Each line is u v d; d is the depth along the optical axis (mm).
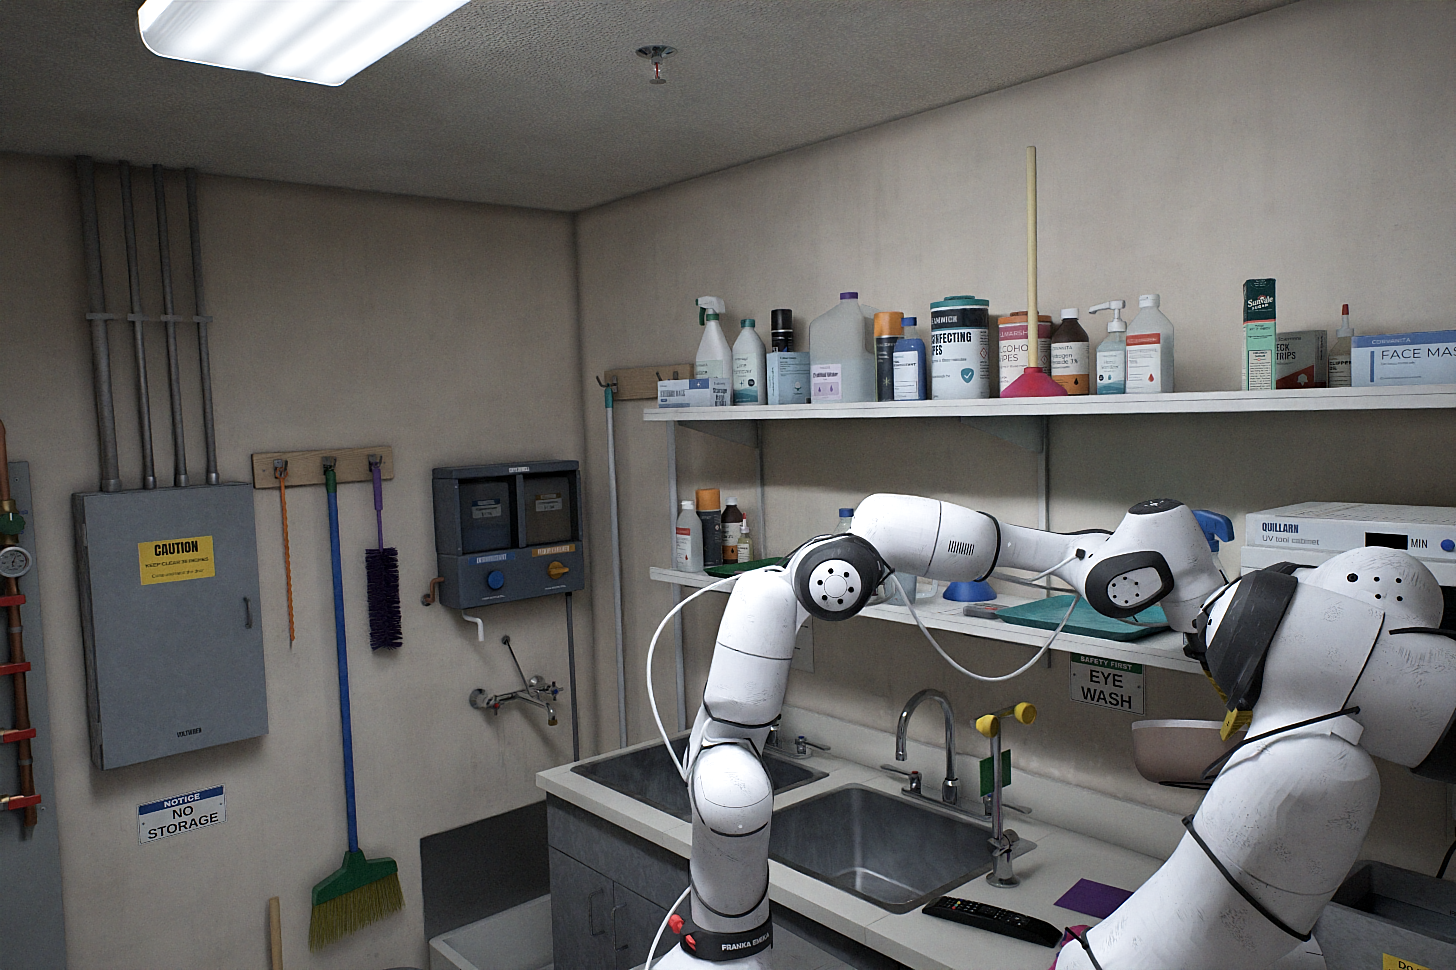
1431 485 1673
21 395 2486
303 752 2923
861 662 2609
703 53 1897
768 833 1497
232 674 2692
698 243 2955
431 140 2443
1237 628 879
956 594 2213
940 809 2311
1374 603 906
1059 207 2114
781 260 2713
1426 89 1642
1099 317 2067
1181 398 1648
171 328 2629
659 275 3098
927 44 1895
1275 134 1806
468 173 2793
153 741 2584
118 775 2641
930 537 1460
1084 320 2091
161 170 2606
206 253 2725
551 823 2638
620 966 2448
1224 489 1911
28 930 2521
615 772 2715
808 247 2638
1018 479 2231
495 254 3239
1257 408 1565
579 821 2538
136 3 1602
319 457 2904
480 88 2061
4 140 2353
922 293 2384
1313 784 811
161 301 2663
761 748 1561
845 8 1705
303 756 2924
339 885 2938
